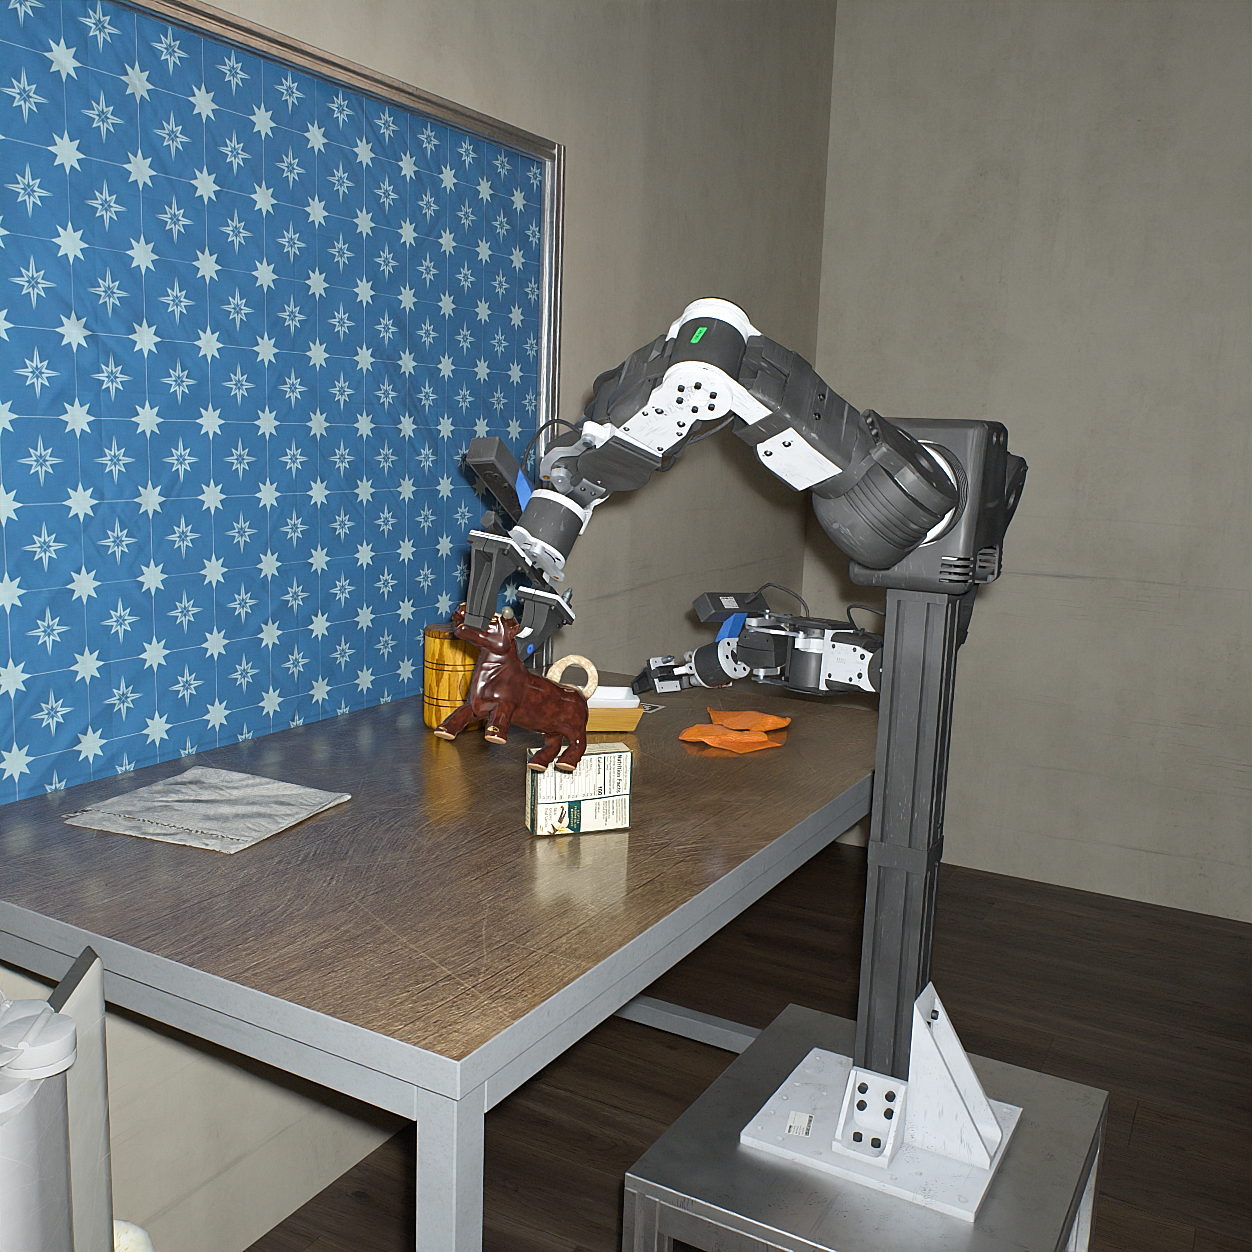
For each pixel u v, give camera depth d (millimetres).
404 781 1458
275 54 1494
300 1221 1875
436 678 1681
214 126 1463
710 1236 1205
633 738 1696
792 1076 1423
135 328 1399
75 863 1159
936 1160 1268
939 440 1160
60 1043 697
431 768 1516
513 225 2003
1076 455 3239
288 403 1617
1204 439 3090
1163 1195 2016
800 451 1012
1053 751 3367
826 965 2842
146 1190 1625
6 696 1311
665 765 1567
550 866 1195
